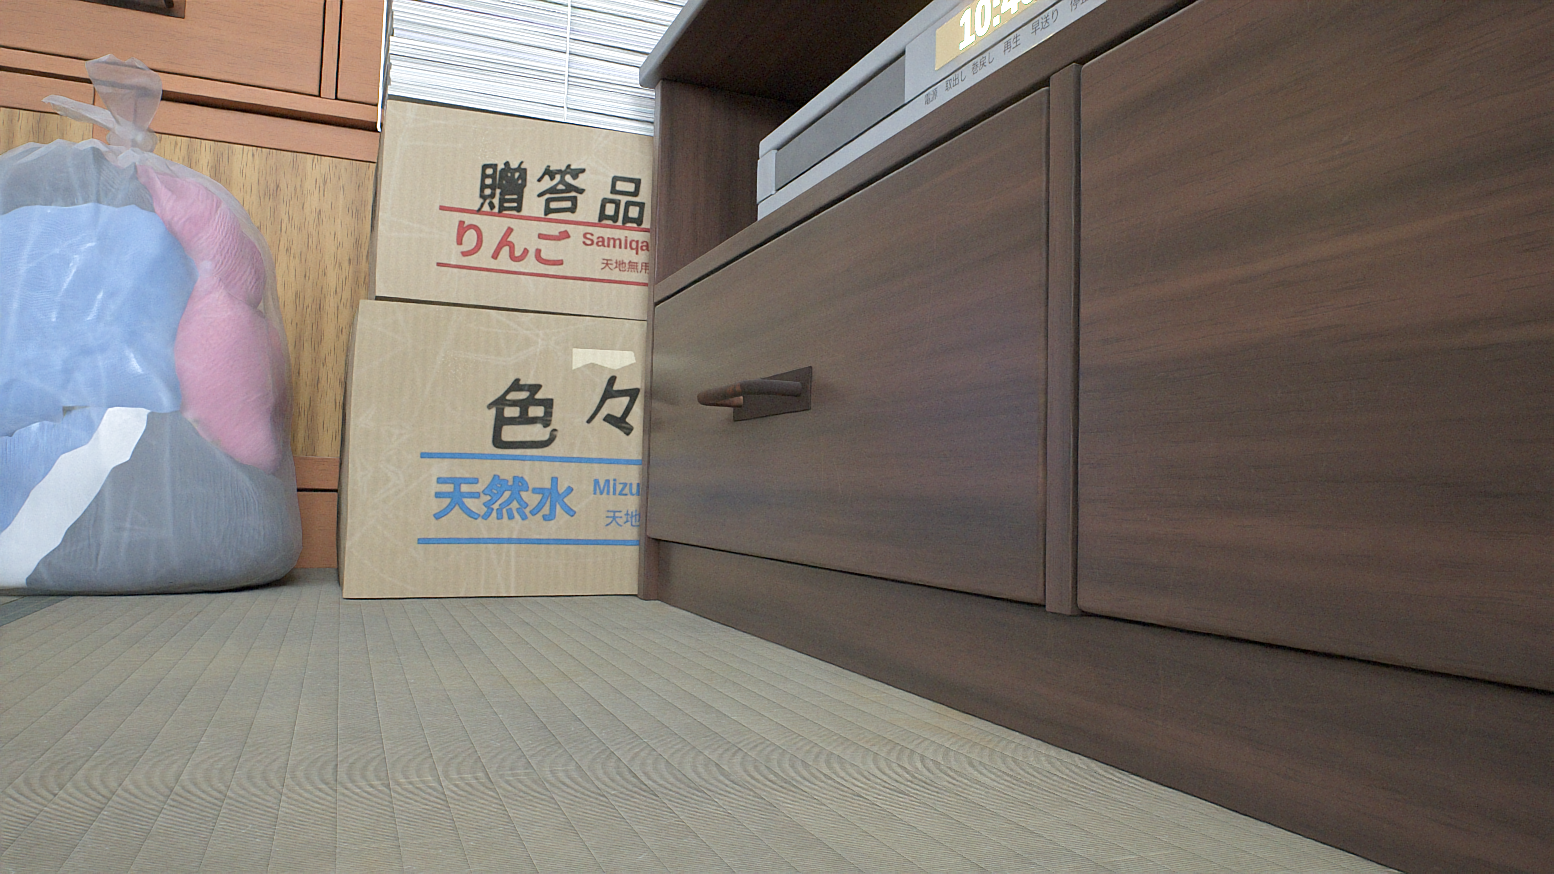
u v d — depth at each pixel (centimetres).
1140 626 33.9
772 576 62.8
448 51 86.7
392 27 86.6
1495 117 22.9
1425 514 23.9
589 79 91.3
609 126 91.5
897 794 31.0
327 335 111.1
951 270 43.5
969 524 41.3
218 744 34.7
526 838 26.2
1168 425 31.6
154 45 103.8
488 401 84.0
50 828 25.9
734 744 36.7
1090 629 36.2
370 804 28.7
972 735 39.1
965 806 30.0
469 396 83.4
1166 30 32.5
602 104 91.6
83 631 59.4
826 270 55.0
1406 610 24.2
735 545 65.5
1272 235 28.3
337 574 101.6
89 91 101.8
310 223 111.0
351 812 27.9
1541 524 21.6
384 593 80.2
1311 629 26.6
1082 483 35.1
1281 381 27.8
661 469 81.5
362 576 79.5
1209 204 30.5
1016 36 47.6
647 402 86.3
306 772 31.7
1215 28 30.6
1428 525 23.9
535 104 89.5
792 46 80.6
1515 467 22.1
